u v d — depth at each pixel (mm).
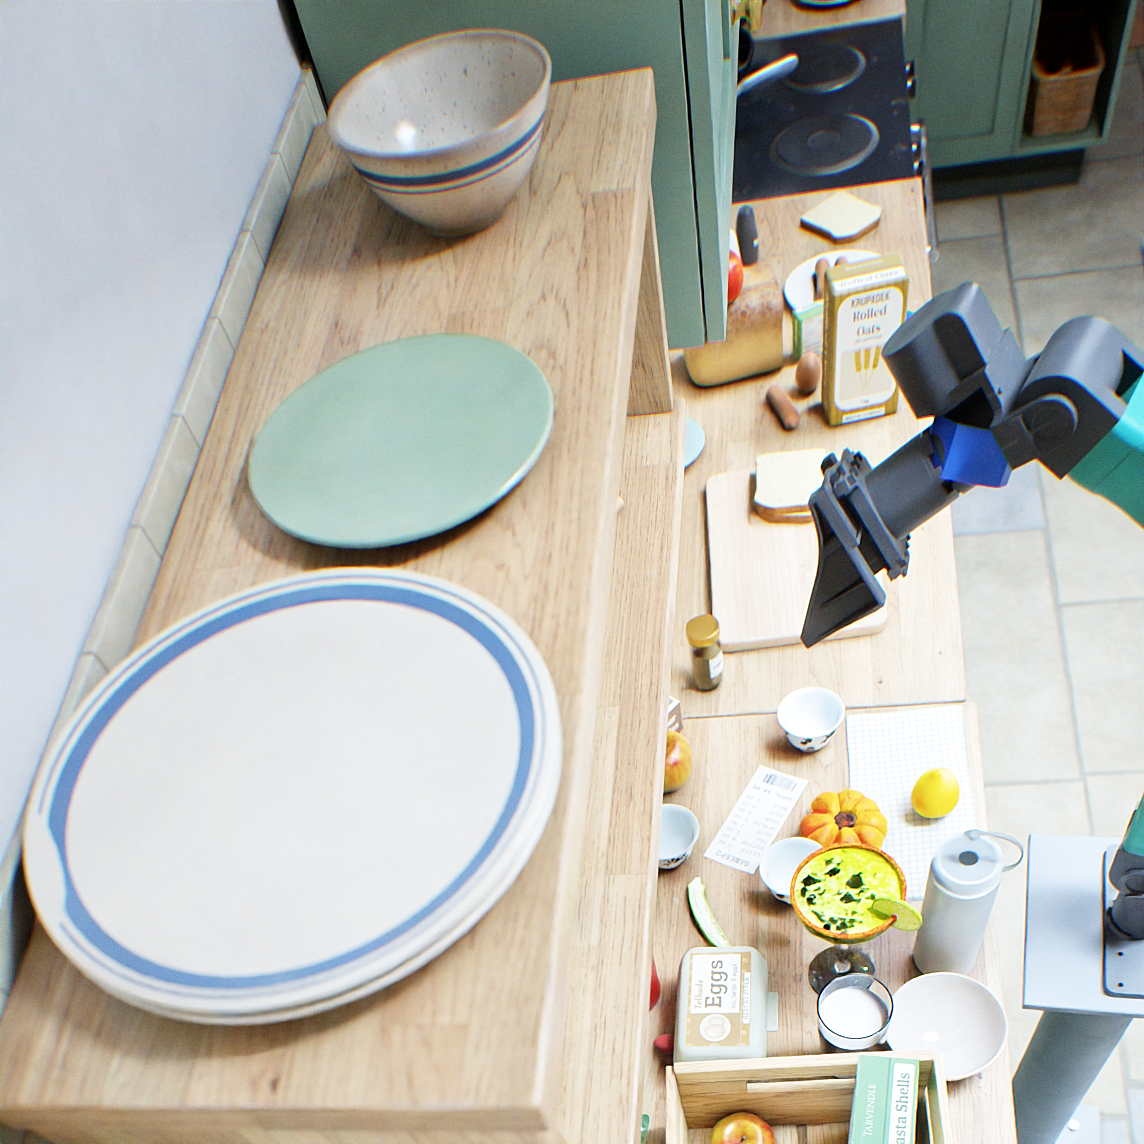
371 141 703
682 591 1506
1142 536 2622
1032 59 2964
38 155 530
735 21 1131
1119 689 2437
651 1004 1215
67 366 552
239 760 508
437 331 663
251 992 436
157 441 629
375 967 429
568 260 674
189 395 641
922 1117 1077
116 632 572
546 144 739
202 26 676
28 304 524
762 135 1987
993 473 768
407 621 523
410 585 526
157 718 525
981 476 771
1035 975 1148
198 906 473
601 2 759
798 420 1598
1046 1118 1547
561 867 473
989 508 2744
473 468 589
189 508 626
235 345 693
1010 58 2965
